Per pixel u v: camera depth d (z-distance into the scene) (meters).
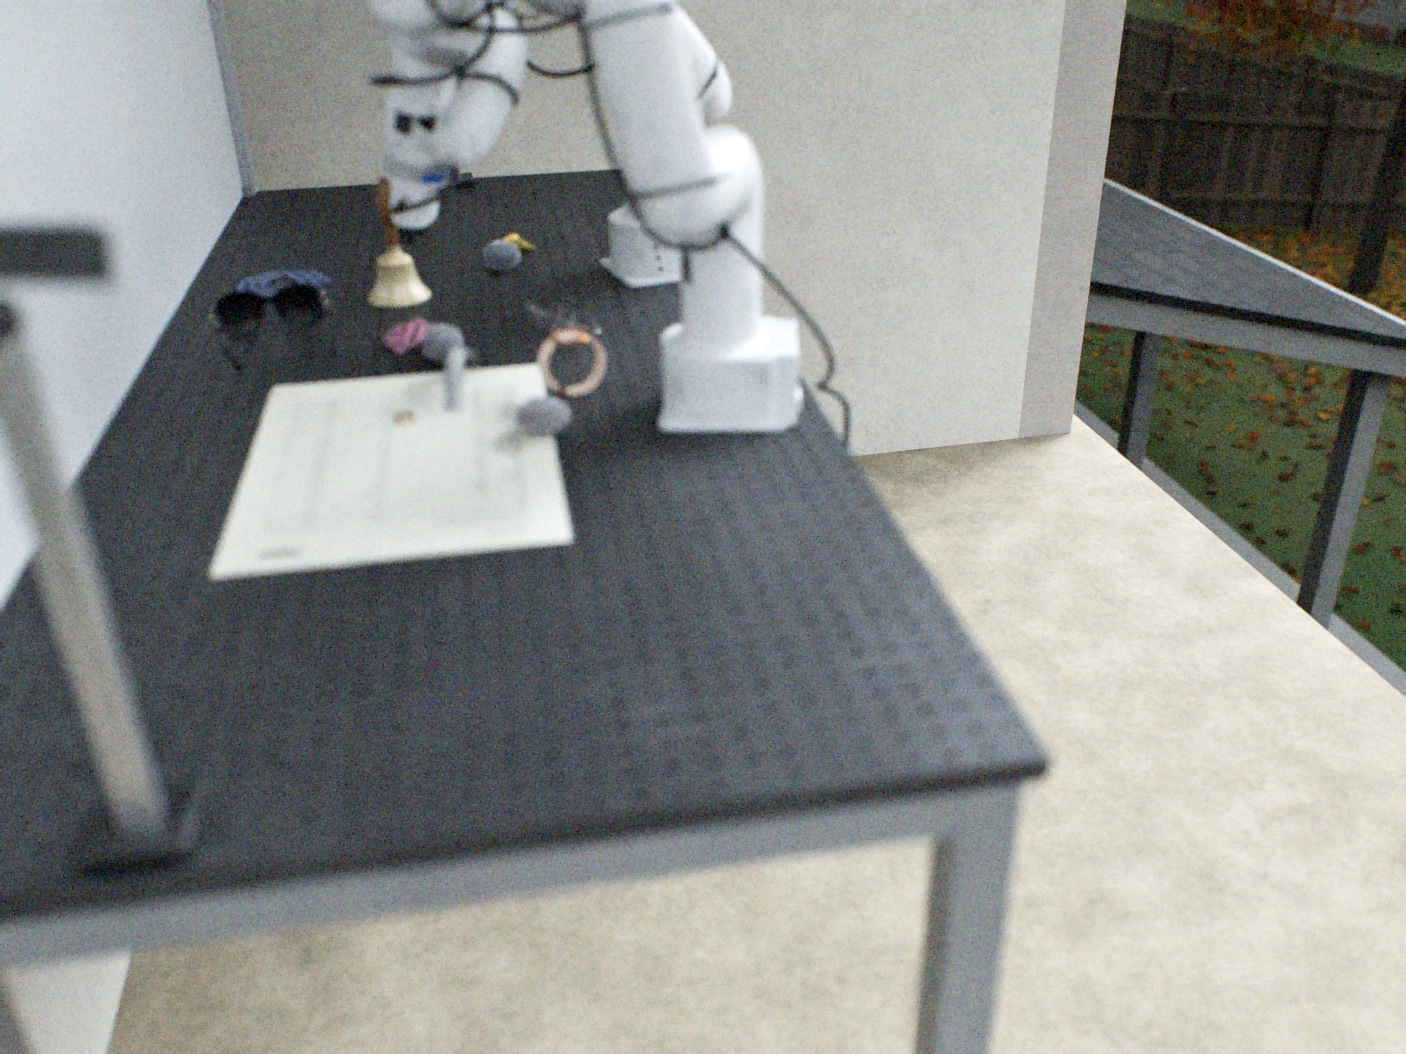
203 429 1.303
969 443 3.107
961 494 2.871
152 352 1.507
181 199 1.738
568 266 1.778
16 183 1.132
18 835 0.767
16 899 0.722
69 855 0.751
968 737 0.831
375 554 1.063
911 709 0.859
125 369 1.401
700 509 1.123
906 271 2.861
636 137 1.082
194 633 0.962
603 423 1.294
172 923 0.764
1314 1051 1.545
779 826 0.813
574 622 0.964
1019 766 0.810
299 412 1.336
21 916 0.730
